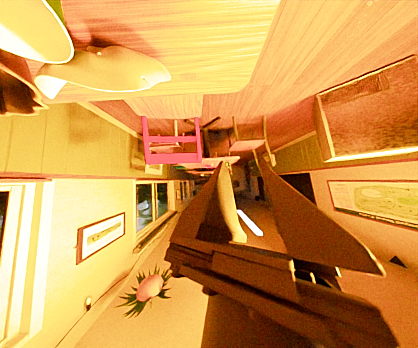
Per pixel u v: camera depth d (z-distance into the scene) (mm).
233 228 94
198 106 625
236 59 192
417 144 704
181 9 133
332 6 496
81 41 157
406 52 710
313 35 596
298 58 709
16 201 599
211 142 2198
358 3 492
